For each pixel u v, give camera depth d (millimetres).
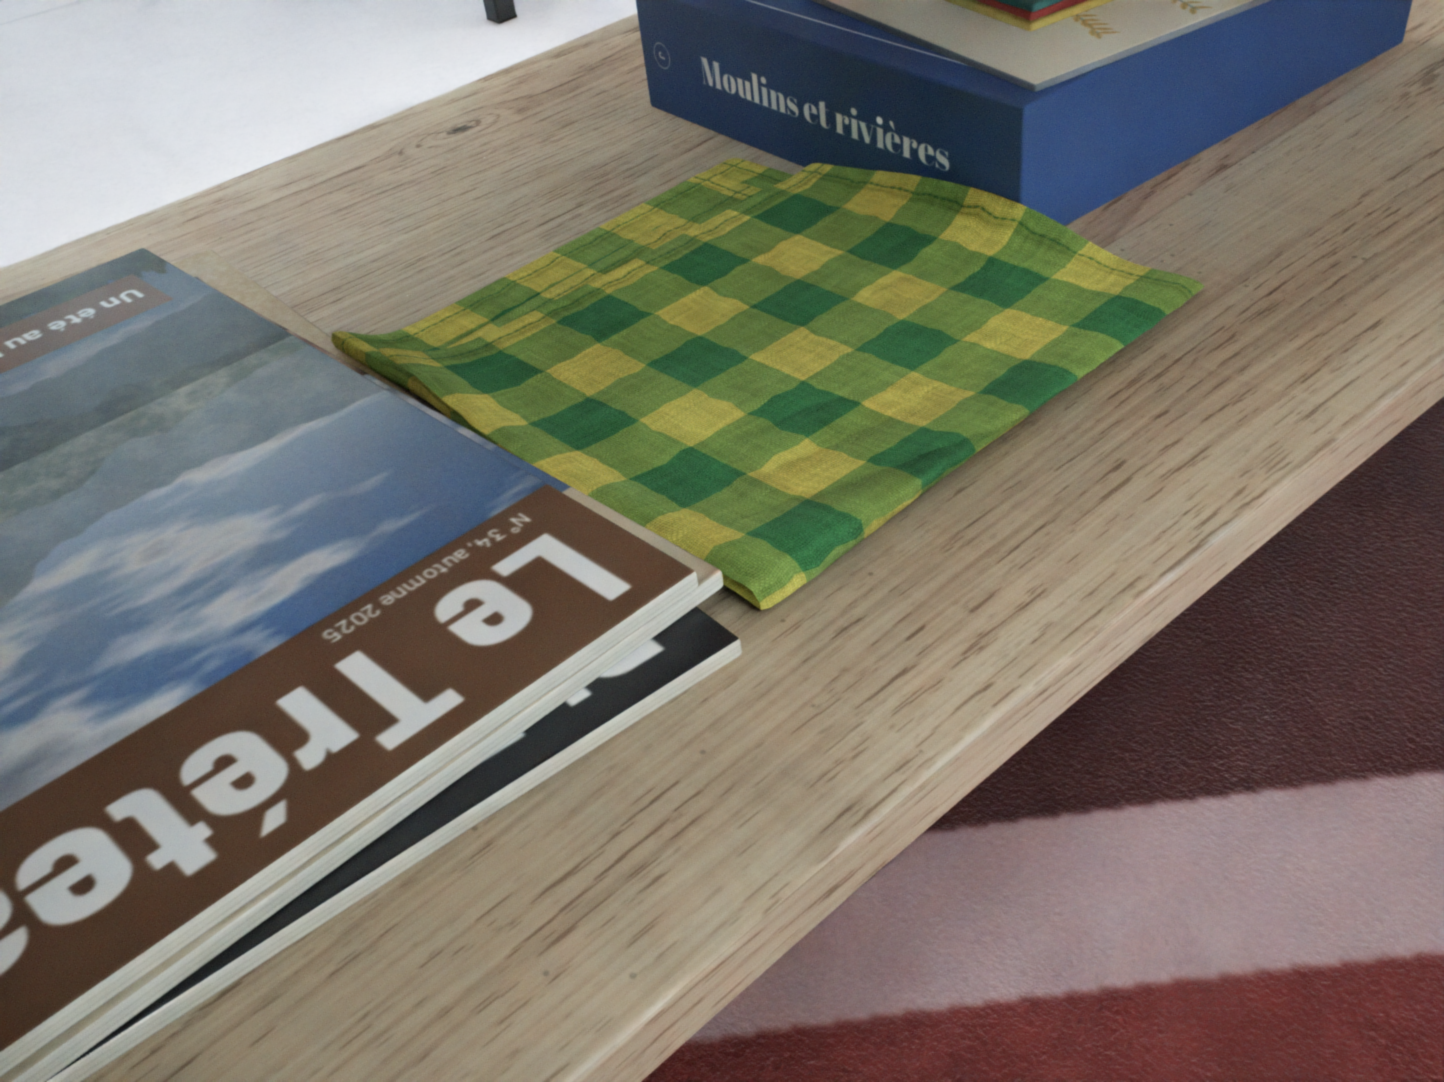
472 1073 261
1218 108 500
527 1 1158
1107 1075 394
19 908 281
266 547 362
